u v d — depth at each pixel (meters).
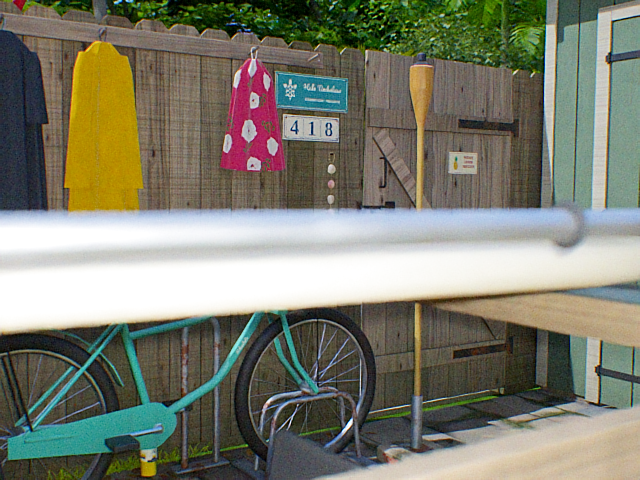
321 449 1.193
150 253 0.496
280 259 0.709
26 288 0.579
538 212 0.698
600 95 3.961
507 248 0.901
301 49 3.432
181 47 3.099
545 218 0.695
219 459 3.167
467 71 3.982
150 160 3.078
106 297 0.609
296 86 3.412
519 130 4.218
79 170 2.835
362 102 3.631
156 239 0.492
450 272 0.813
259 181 3.354
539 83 4.284
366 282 0.750
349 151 3.607
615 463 0.810
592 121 4.026
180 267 0.652
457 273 0.818
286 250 0.555
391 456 3.130
